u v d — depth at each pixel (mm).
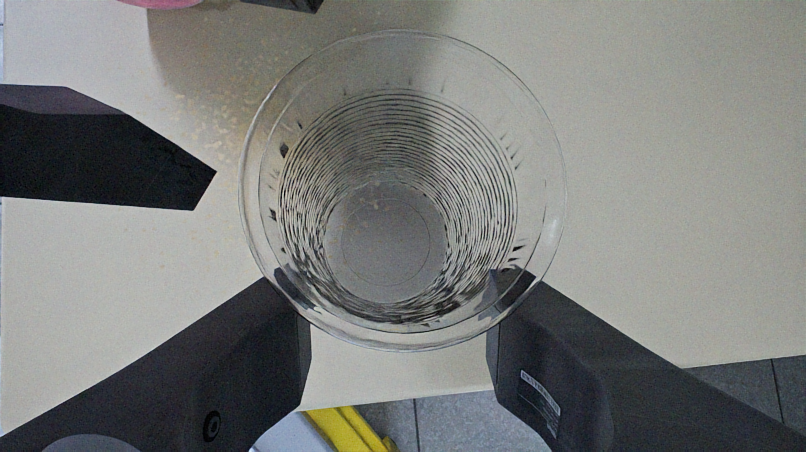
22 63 220
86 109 93
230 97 225
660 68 241
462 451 914
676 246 229
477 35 237
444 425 918
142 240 213
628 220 230
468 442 917
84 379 204
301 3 114
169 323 210
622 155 234
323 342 213
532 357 123
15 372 203
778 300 229
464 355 216
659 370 103
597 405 102
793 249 233
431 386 213
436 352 216
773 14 249
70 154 90
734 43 246
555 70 237
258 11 231
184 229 215
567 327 118
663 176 234
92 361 206
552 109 234
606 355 108
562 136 233
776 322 228
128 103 221
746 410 92
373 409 913
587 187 230
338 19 233
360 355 213
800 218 235
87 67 222
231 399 112
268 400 126
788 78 245
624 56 241
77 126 89
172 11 228
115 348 207
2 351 204
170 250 214
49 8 224
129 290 210
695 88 241
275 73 228
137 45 225
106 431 88
